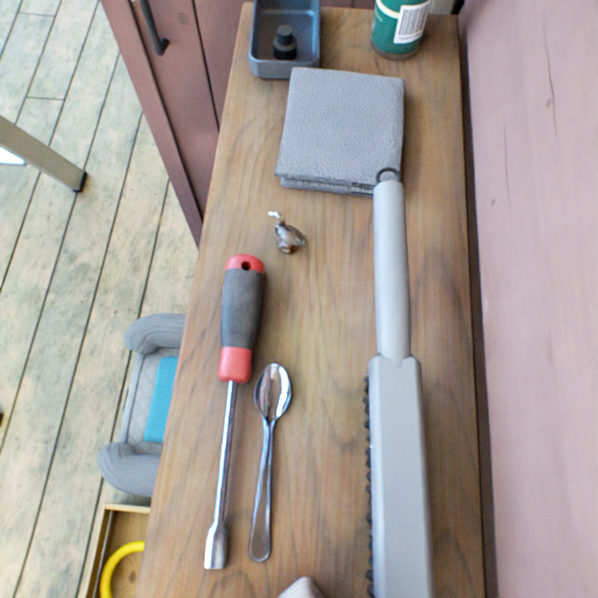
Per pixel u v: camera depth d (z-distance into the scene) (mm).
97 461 1325
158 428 1268
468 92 522
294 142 459
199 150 951
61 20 1949
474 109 465
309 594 275
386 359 330
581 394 250
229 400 374
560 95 304
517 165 373
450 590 340
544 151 313
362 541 351
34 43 1904
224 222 450
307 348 405
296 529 354
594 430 238
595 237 255
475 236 459
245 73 517
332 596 339
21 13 1962
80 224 1601
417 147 480
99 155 1704
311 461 372
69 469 1318
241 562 347
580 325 258
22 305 1496
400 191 374
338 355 402
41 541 1253
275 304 420
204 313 417
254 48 517
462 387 392
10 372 1419
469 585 341
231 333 381
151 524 356
